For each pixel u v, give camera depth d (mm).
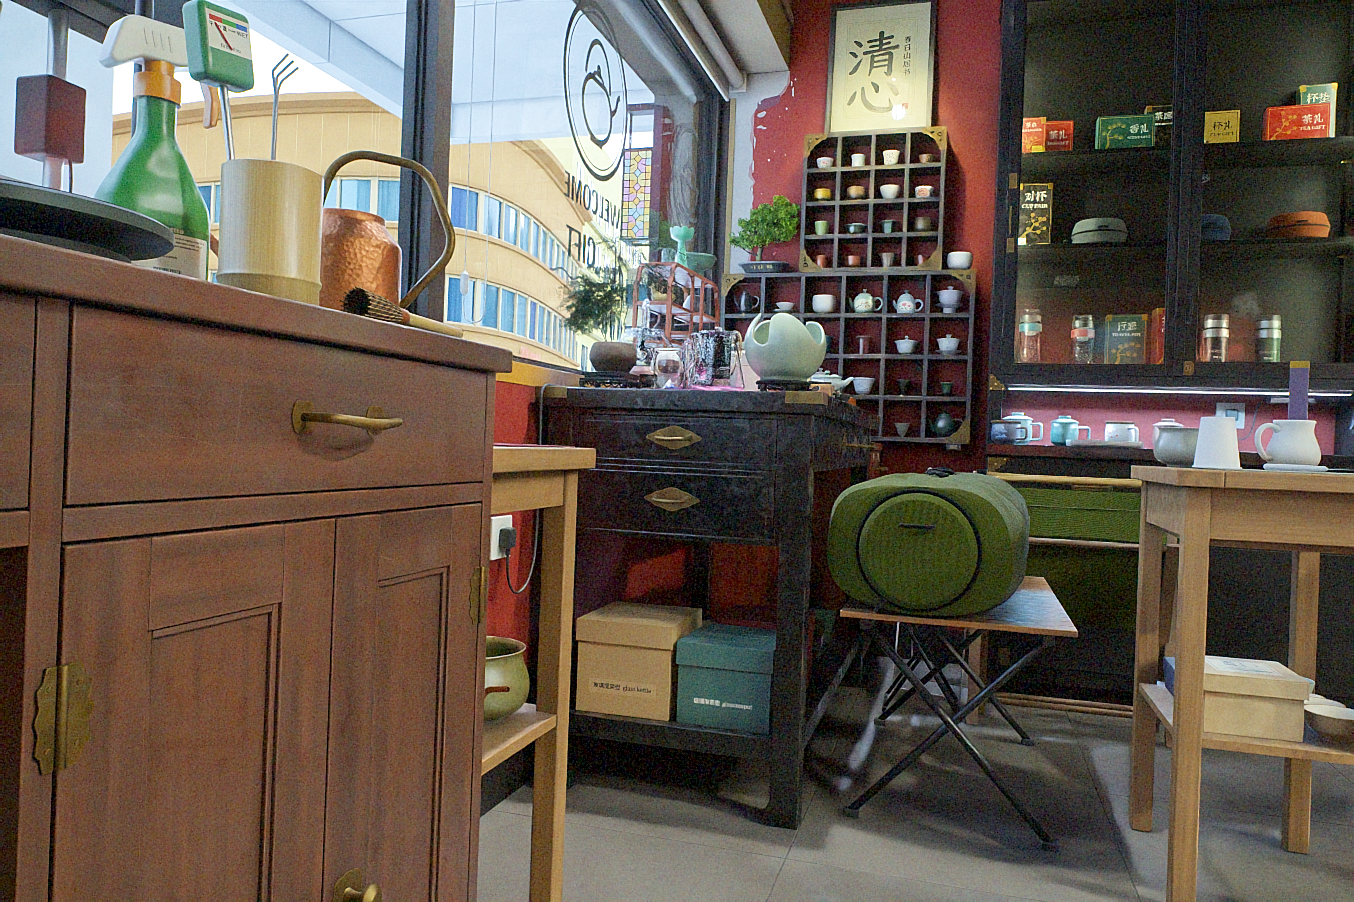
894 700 2841
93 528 513
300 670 678
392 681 802
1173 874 1554
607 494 1974
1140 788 1911
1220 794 2140
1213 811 2035
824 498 3113
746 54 3425
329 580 706
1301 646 1831
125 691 536
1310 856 1819
